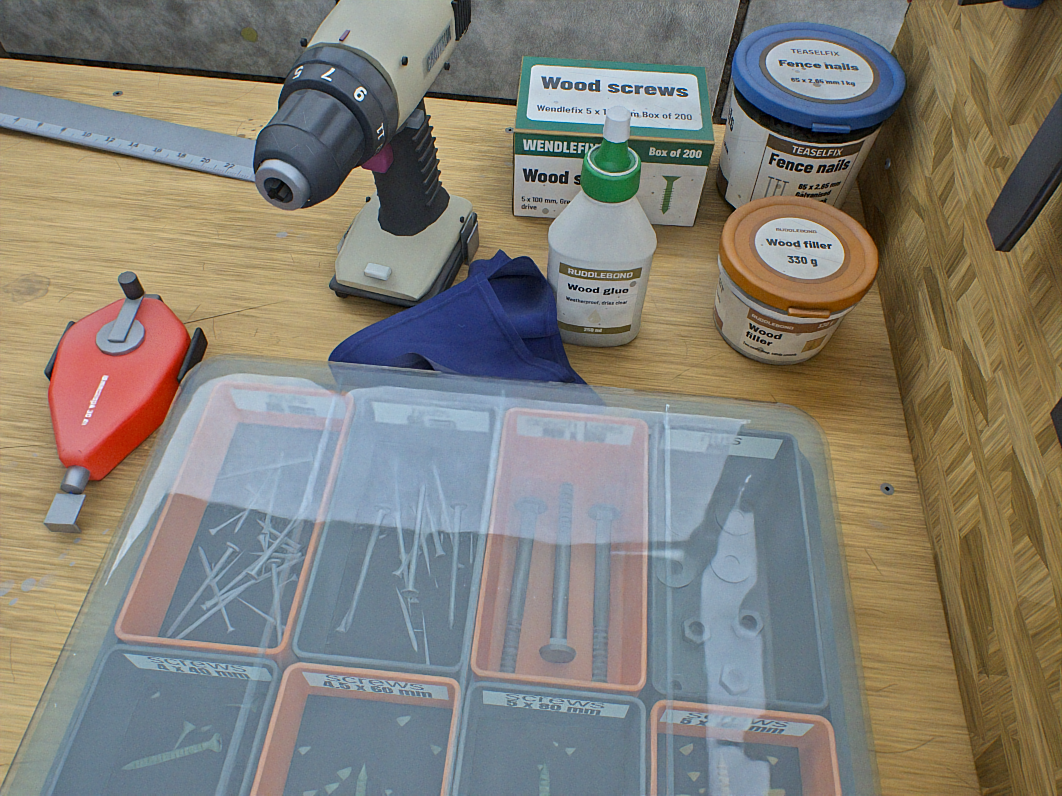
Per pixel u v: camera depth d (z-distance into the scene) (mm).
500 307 495
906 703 399
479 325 497
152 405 465
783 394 511
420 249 525
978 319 423
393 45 407
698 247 589
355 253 525
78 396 459
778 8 875
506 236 589
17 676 393
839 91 531
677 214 593
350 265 521
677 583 420
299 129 367
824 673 336
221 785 338
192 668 343
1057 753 323
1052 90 377
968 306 435
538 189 582
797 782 343
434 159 516
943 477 443
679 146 546
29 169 617
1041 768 332
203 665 338
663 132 546
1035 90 391
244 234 582
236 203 601
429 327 495
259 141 373
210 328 528
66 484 435
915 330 499
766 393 511
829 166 550
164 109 667
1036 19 397
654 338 536
